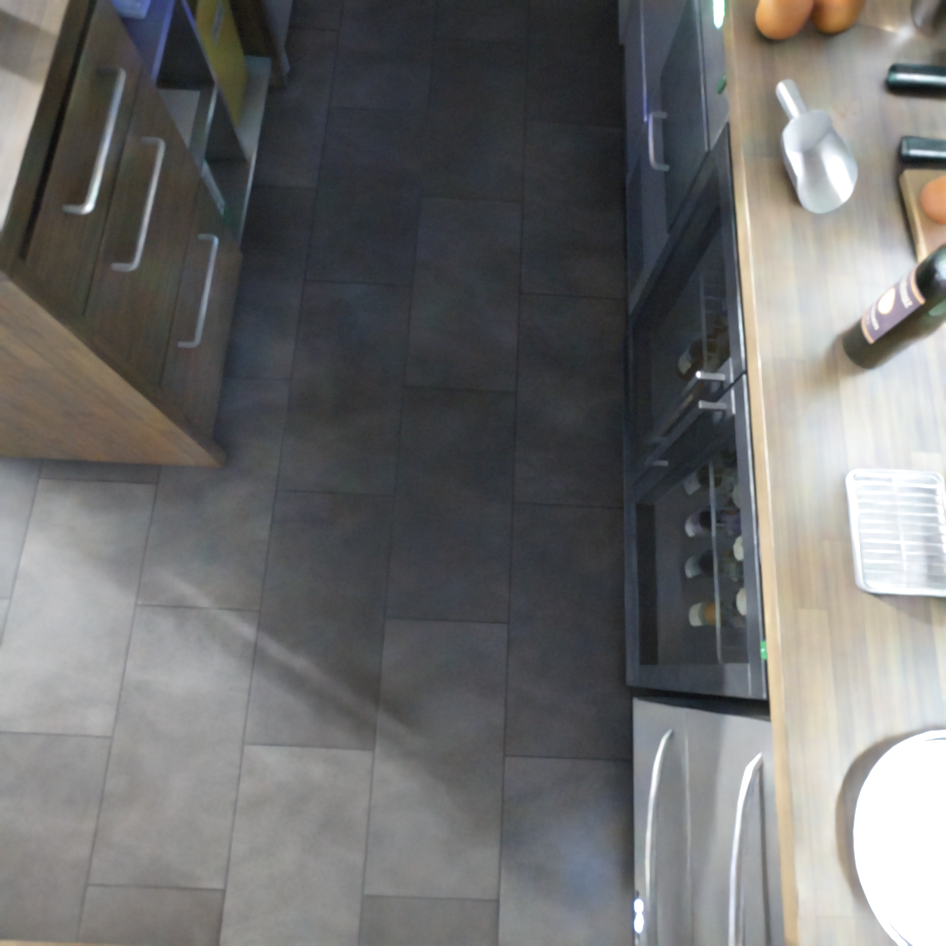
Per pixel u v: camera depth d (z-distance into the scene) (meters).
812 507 0.833
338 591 1.665
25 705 1.562
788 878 0.733
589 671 1.639
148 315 1.278
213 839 1.505
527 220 1.976
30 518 1.679
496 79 2.114
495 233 1.960
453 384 1.826
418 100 2.078
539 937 1.481
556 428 1.805
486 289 1.908
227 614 1.638
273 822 1.519
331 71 2.095
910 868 0.724
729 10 1.053
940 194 0.919
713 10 1.226
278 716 1.581
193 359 1.500
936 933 0.708
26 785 1.517
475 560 1.700
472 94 2.093
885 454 0.857
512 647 1.647
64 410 1.366
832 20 1.003
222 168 1.850
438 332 1.866
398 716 1.593
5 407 1.363
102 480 1.714
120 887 1.471
